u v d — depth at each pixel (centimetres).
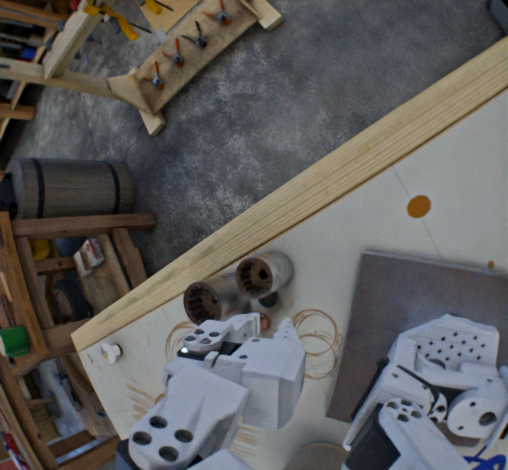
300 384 15.9
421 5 74.1
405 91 85.3
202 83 129.7
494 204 18.7
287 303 30.0
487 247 19.3
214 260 34.4
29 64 94.3
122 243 130.5
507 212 18.0
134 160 156.8
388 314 23.7
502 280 17.8
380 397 14.1
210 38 119.3
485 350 17.6
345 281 26.7
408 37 80.4
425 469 8.3
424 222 22.4
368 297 24.6
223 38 115.8
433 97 20.5
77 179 131.8
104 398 51.4
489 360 17.3
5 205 112.0
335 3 92.4
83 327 51.8
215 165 129.6
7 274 86.7
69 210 129.9
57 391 253.2
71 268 149.6
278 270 26.7
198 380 12.2
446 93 19.8
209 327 19.0
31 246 175.4
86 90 117.7
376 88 90.8
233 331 19.9
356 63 93.1
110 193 146.4
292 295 29.7
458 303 20.2
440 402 14.8
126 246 131.4
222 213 129.8
